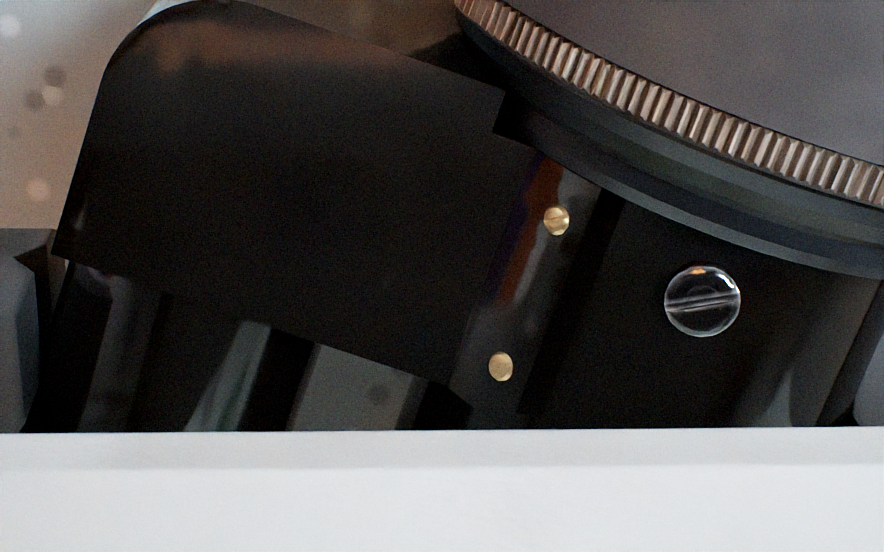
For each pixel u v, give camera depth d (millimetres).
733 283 111
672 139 105
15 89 143
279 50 112
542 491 80
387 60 112
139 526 77
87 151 114
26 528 77
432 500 79
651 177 108
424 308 116
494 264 115
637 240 112
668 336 113
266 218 115
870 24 100
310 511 79
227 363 120
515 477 81
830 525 78
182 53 112
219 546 76
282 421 125
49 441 85
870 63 101
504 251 115
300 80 112
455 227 115
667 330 113
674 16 102
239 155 114
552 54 106
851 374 119
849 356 117
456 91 112
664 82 103
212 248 116
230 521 78
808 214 106
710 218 108
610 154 109
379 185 114
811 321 114
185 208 115
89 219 116
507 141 113
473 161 113
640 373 114
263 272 116
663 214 109
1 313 119
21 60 142
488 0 109
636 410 115
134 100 113
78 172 115
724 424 115
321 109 113
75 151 144
